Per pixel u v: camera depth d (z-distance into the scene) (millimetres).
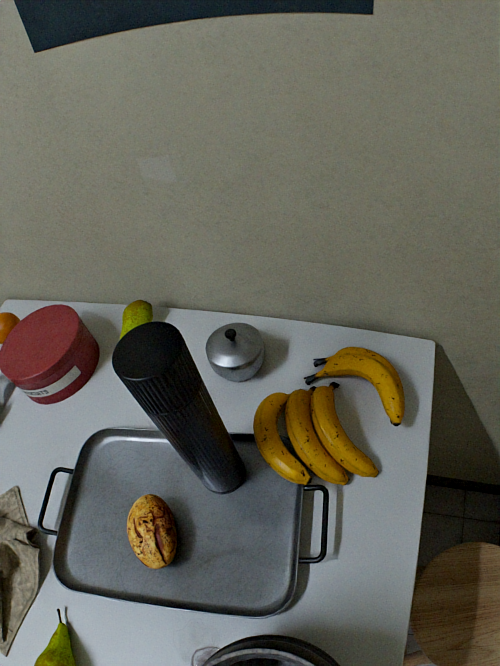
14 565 496
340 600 495
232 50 327
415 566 515
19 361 579
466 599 757
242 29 305
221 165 466
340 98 367
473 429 962
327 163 446
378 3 268
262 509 550
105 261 657
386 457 589
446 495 1322
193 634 472
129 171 482
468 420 930
